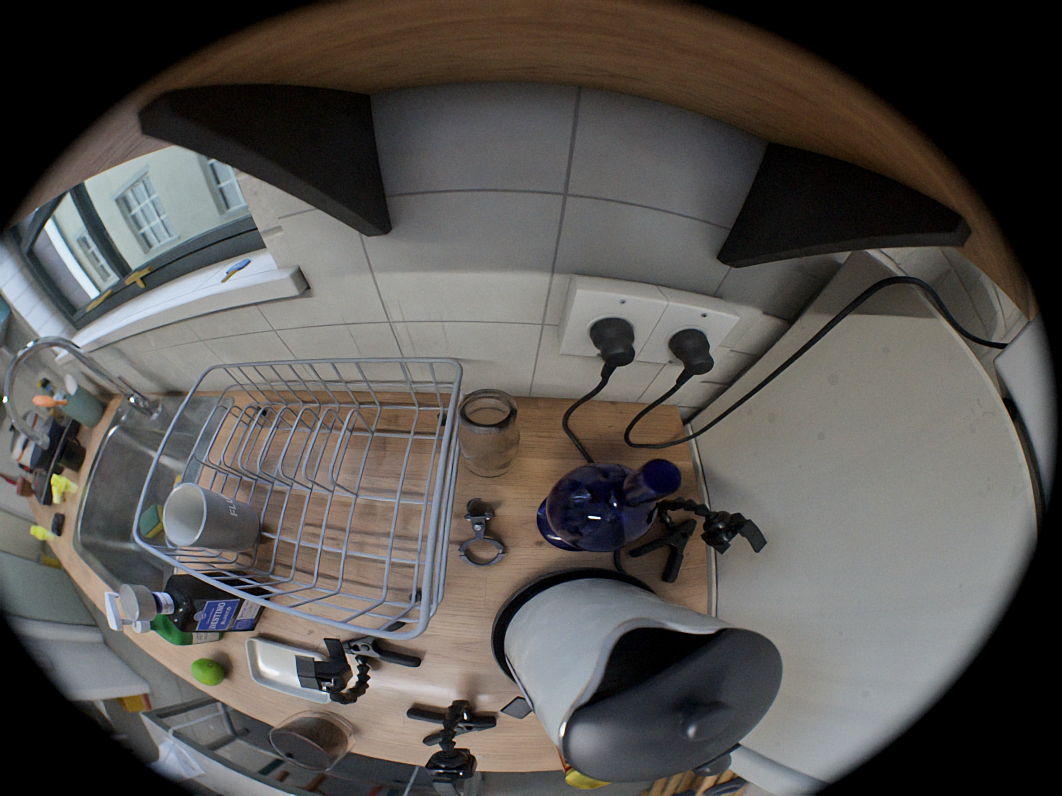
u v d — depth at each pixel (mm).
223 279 207
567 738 56
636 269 208
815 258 148
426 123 95
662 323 224
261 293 211
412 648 230
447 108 84
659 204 146
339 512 315
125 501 370
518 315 272
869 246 53
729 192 119
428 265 217
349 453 359
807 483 185
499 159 126
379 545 297
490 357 335
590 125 94
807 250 93
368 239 187
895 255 90
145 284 241
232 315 250
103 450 323
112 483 339
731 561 262
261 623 220
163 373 349
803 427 198
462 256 209
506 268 220
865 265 96
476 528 291
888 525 90
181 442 399
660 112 72
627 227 171
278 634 216
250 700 138
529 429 385
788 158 60
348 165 96
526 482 345
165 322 218
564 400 413
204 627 141
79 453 278
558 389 392
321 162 76
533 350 320
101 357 267
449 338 306
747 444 278
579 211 163
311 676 114
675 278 210
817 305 164
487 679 211
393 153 116
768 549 212
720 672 67
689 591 265
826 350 165
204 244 222
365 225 149
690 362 217
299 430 353
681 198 137
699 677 68
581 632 128
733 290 208
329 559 282
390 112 82
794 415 210
